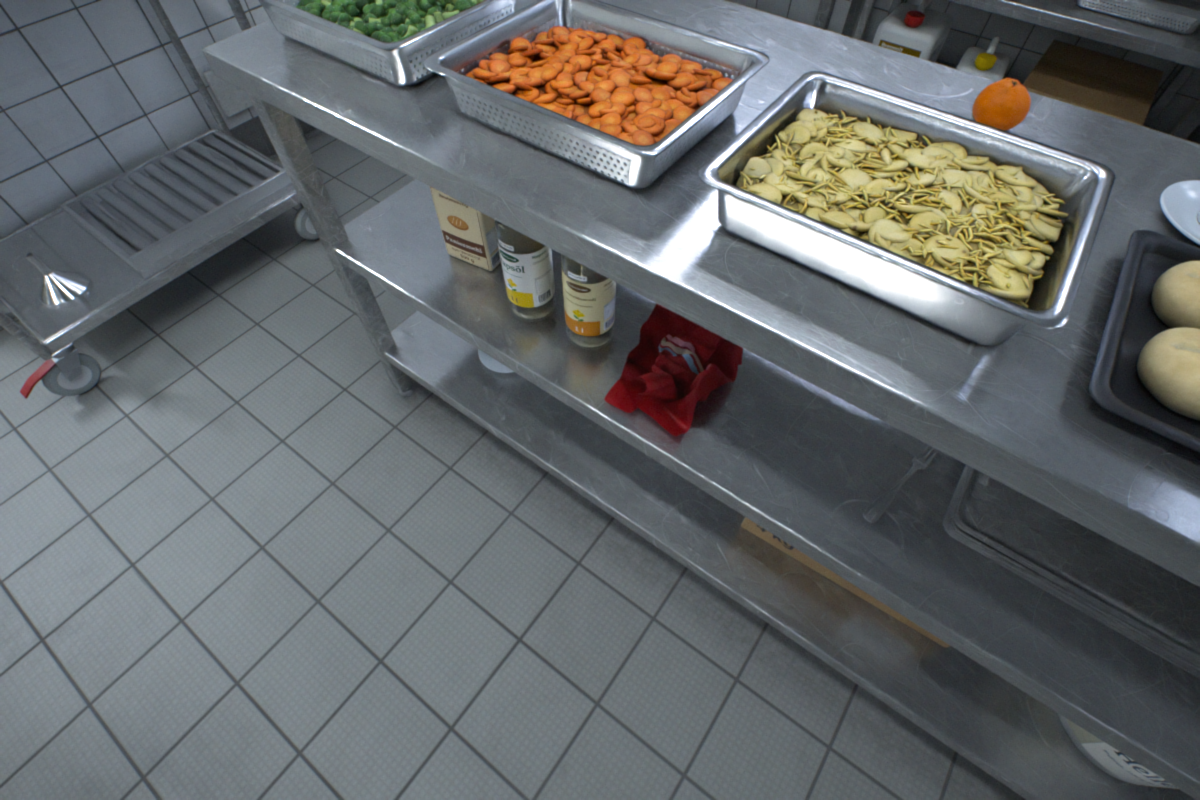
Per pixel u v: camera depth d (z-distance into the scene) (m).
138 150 1.807
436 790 1.032
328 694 1.121
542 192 0.622
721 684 1.136
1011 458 0.444
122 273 1.525
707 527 1.116
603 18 0.755
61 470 1.398
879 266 0.495
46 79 1.550
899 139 0.614
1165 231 0.593
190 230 1.586
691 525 1.118
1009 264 0.491
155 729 1.082
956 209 0.535
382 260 1.082
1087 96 1.694
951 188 0.557
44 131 1.600
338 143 2.222
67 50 1.555
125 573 1.254
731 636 1.188
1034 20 1.550
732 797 1.029
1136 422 0.433
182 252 1.574
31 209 1.660
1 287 1.494
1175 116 1.942
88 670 1.140
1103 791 0.869
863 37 2.319
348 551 1.287
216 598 1.225
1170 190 0.613
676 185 0.630
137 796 1.020
